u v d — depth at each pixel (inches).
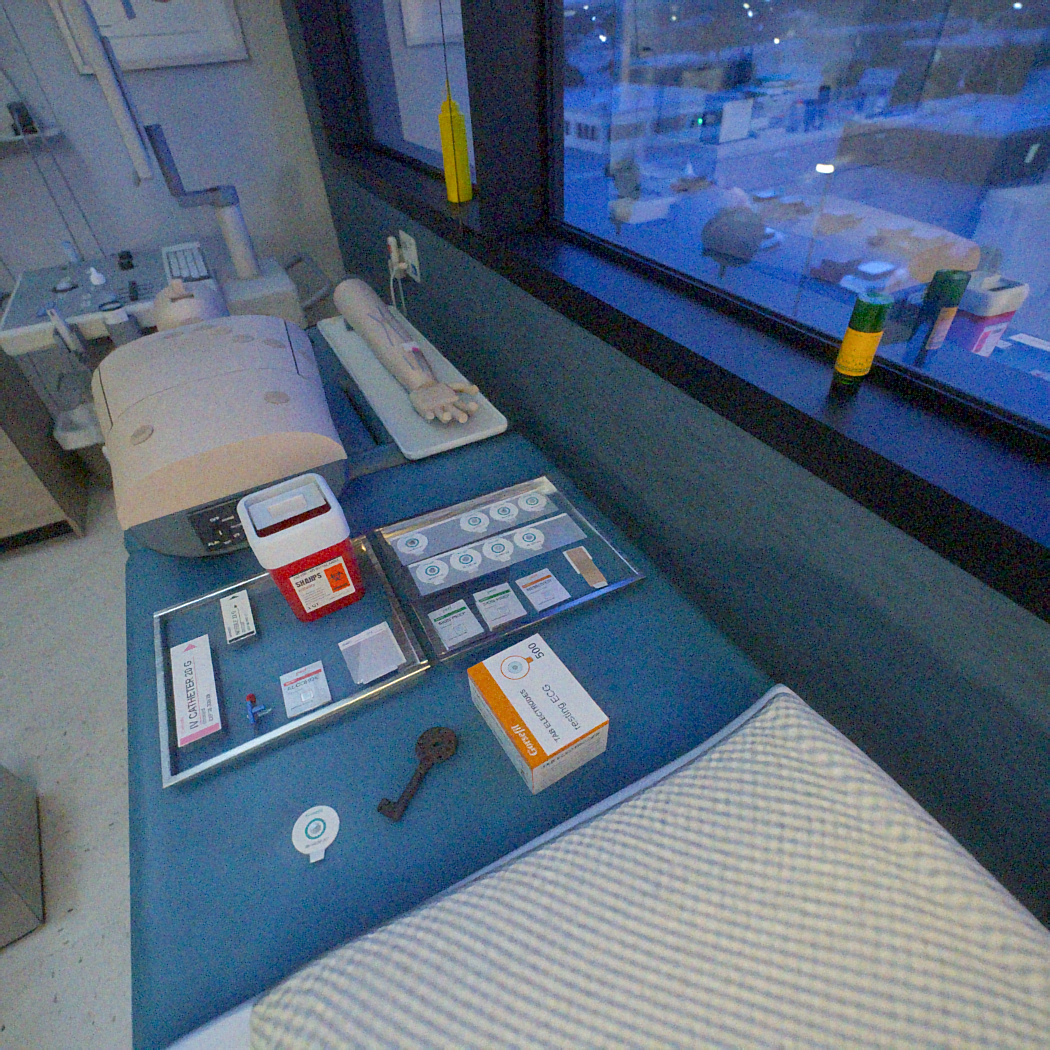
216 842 22.65
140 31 72.65
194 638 30.26
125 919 49.02
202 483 30.98
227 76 78.72
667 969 15.59
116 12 70.86
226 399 33.05
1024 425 22.00
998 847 23.65
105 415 35.47
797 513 27.09
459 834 22.27
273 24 77.84
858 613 25.92
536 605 30.32
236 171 84.98
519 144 42.22
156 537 31.40
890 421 23.79
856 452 23.02
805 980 14.93
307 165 88.42
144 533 30.99
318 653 28.99
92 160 77.47
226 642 29.90
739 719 23.10
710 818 18.14
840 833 16.64
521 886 17.69
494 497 37.01
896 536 22.91
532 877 17.88
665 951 15.87
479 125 40.77
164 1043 18.30
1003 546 19.32
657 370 32.44
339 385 51.85
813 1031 14.27
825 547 26.30
